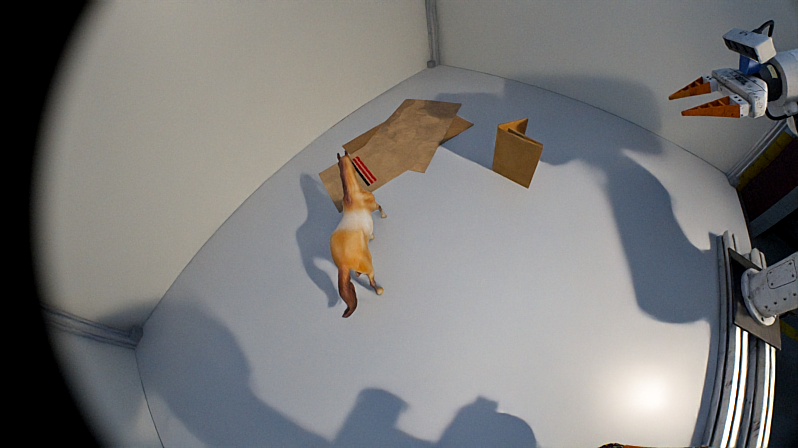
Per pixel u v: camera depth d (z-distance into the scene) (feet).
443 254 1.266
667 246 1.205
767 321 0.641
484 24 2.156
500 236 1.318
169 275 1.078
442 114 2.066
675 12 1.059
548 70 2.202
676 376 0.762
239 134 1.319
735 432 0.416
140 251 0.836
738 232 1.201
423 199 1.493
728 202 1.387
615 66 1.747
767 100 0.438
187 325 0.946
